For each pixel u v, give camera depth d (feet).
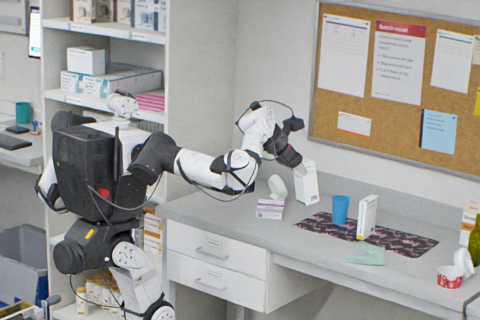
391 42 11.513
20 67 16.104
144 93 13.795
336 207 11.688
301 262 11.236
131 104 10.450
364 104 12.063
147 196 12.657
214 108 13.142
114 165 10.269
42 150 14.553
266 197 12.717
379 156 12.152
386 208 12.327
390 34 11.484
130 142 10.339
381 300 12.921
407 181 12.070
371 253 10.895
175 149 10.031
